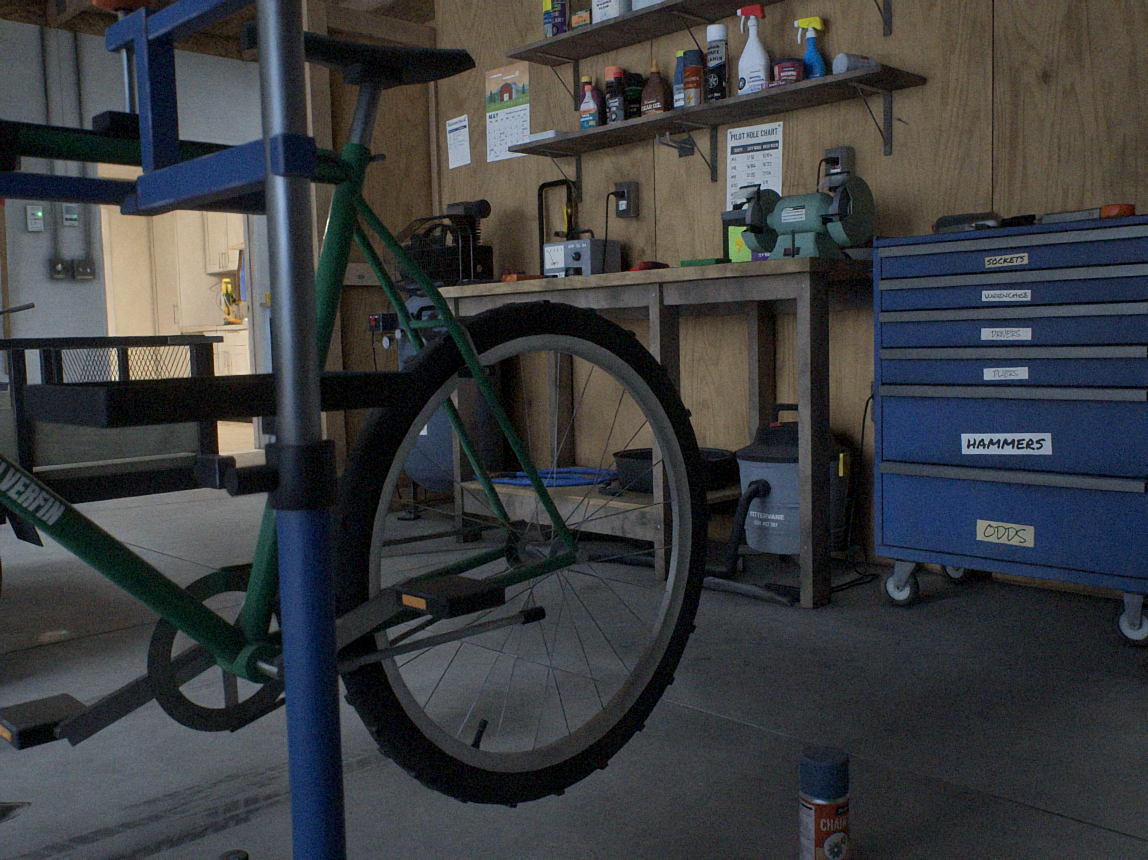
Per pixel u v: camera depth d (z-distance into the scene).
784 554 3.350
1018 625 2.571
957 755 1.802
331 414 4.307
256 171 0.830
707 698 2.117
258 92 7.210
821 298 2.744
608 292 3.228
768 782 1.715
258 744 1.938
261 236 7.266
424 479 4.134
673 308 3.108
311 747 0.844
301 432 0.829
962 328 2.549
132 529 4.284
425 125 4.624
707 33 3.317
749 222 3.059
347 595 1.193
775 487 3.065
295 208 0.817
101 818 1.650
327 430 4.297
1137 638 2.369
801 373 2.740
